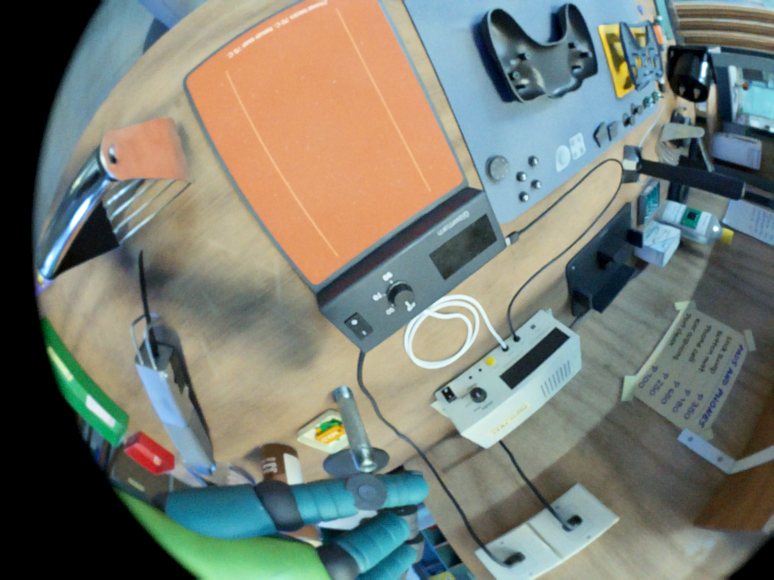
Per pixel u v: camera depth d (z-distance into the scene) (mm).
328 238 193
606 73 299
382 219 212
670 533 109
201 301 152
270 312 191
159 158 70
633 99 349
